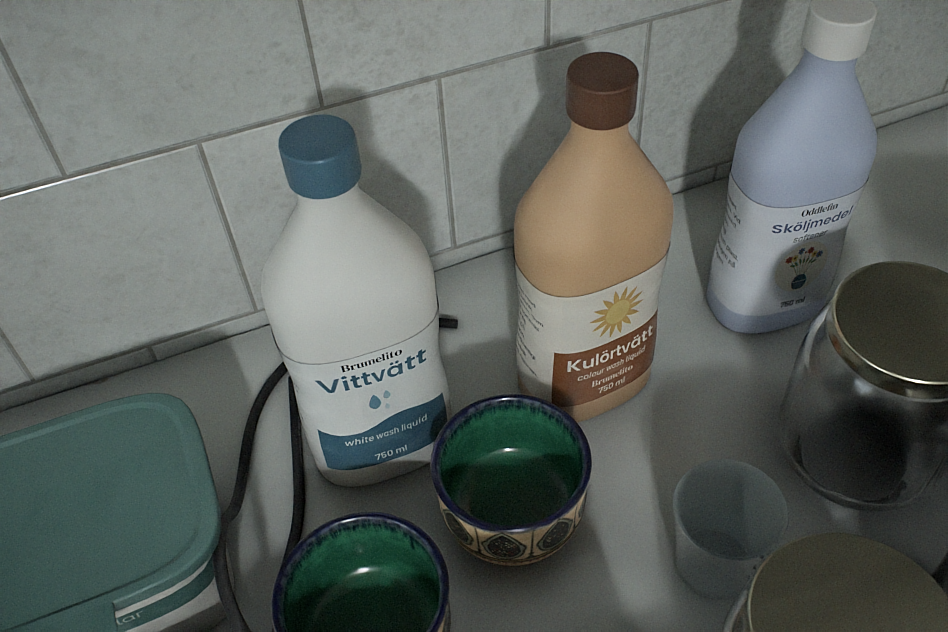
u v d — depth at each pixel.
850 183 0.567
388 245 0.465
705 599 0.534
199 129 0.550
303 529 0.569
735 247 0.612
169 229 0.591
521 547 0.509
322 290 0.460
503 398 0.549
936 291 0.503
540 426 0.559
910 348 0.478
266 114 0.562
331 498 0.583
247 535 0.567
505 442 0.576
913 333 0.484
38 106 0.502
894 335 0.484
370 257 0.460
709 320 0.671
